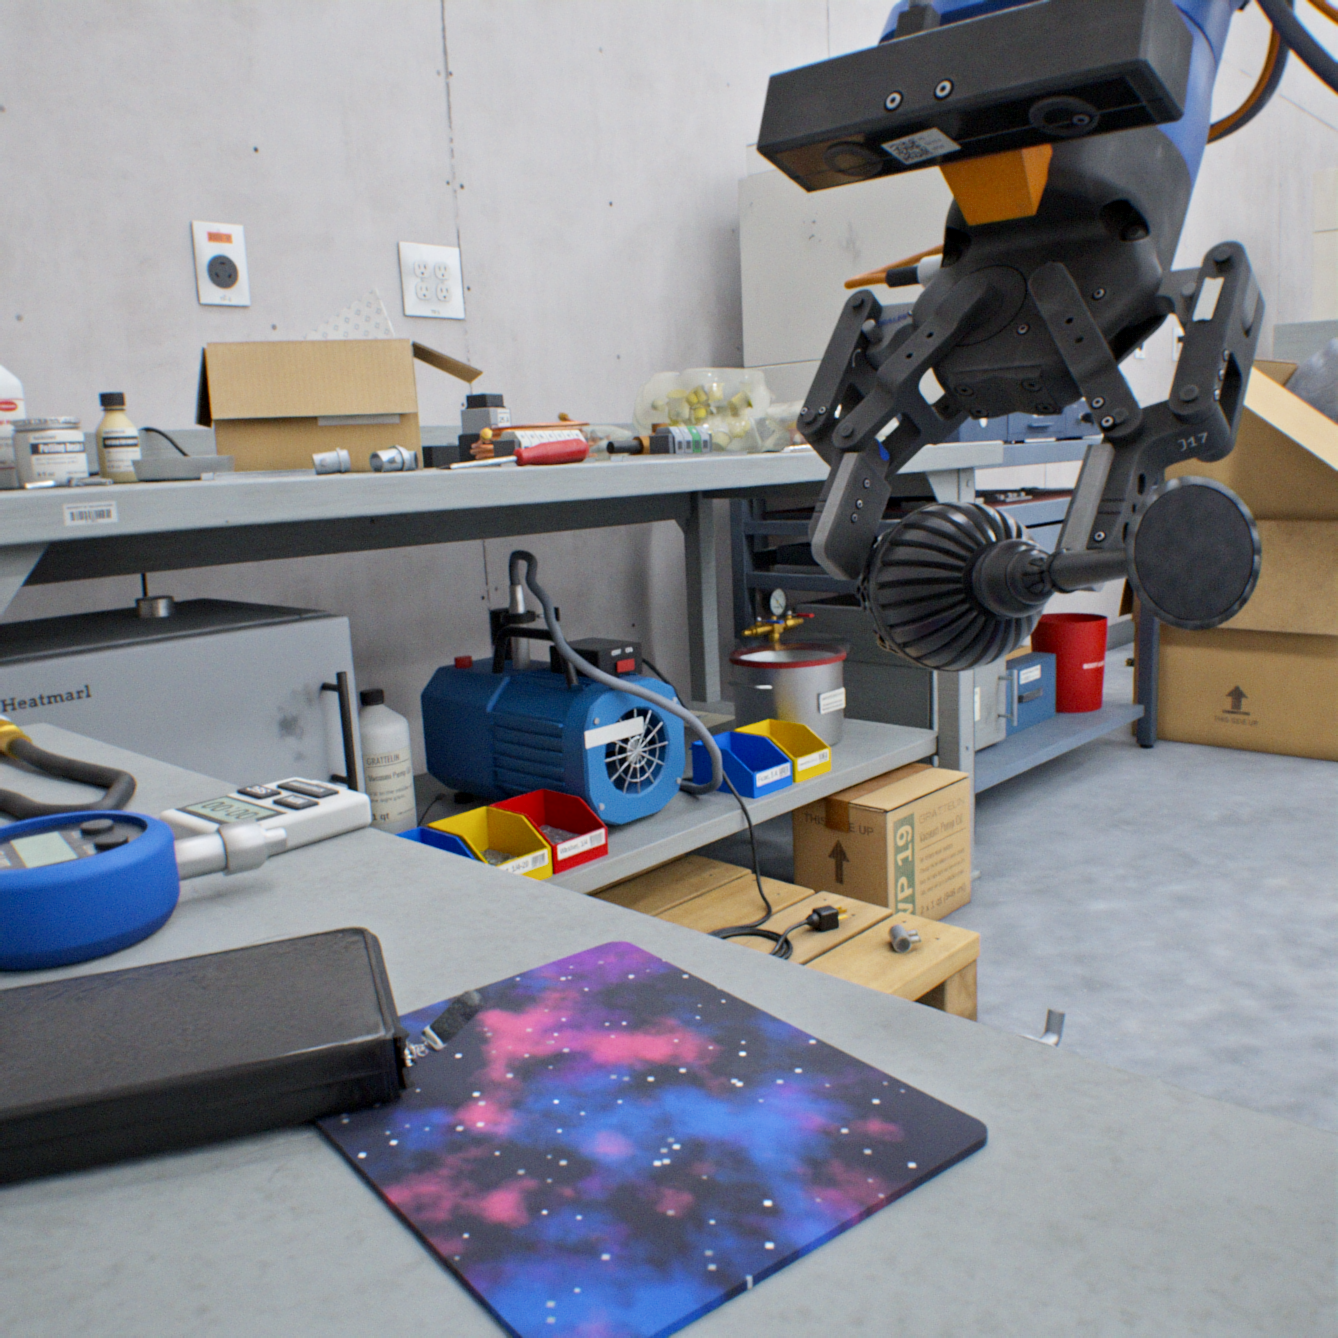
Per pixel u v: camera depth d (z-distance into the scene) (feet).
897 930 5.506
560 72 7.992
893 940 5.460
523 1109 1.080
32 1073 1.039
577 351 8.326
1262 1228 0.878
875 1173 0.962
